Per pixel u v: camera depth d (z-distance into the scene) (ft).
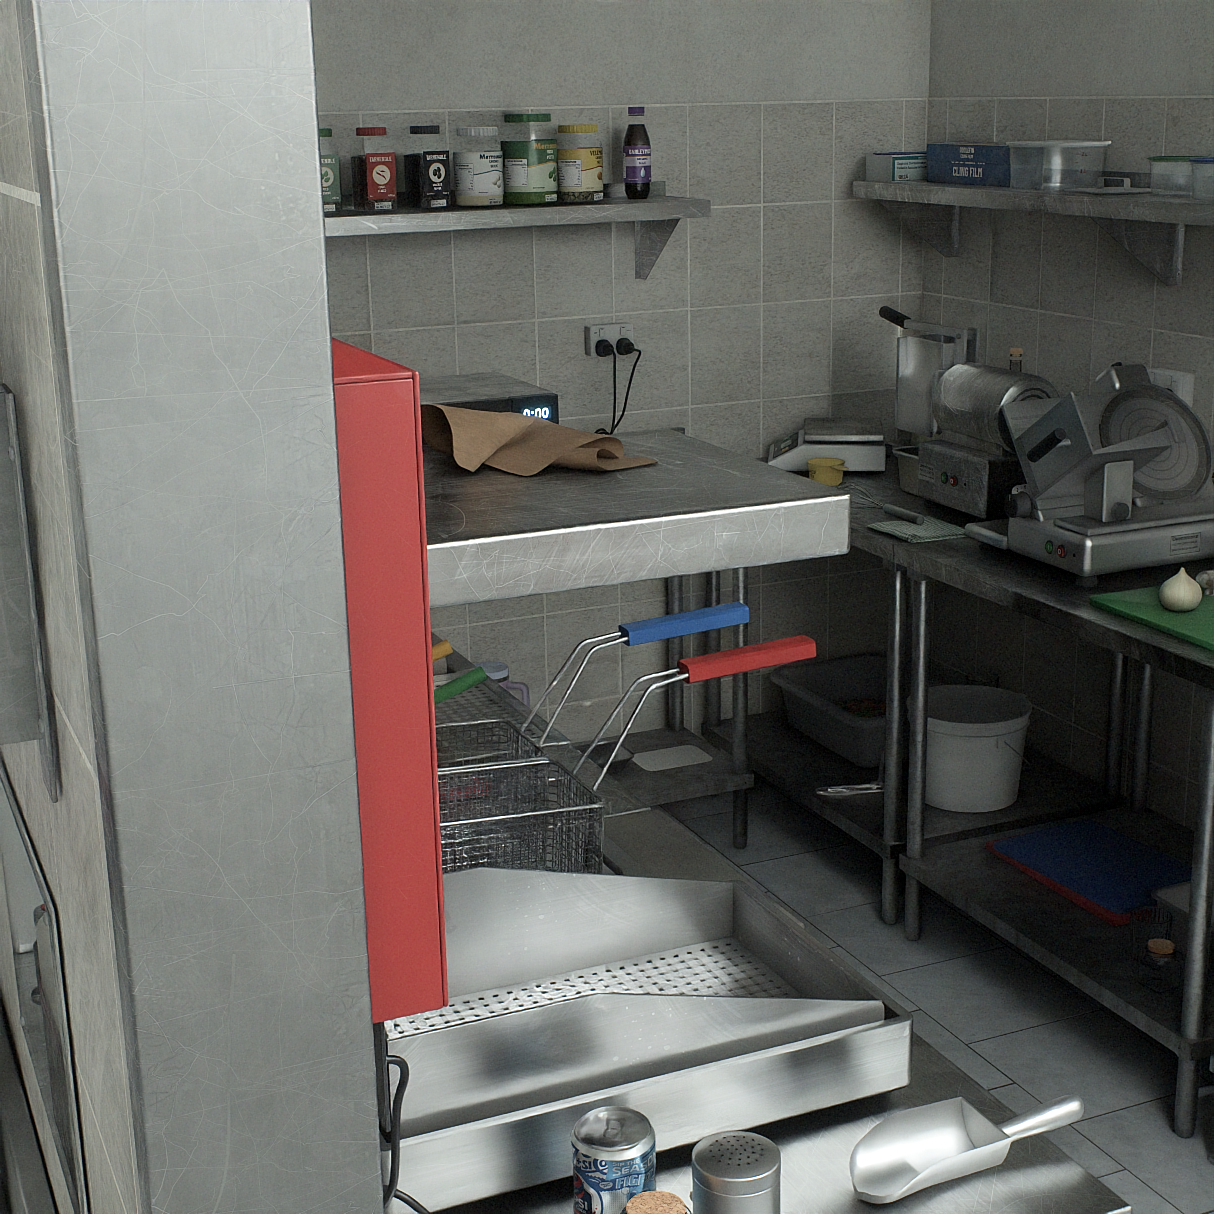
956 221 15.588
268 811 2.550
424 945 2.800
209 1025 2.591
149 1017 2.552
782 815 15.821
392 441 2.588
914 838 13.219
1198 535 11.762
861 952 13.291
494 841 7.109
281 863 2.577
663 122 14.850
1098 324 14.083
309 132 2.351
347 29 13.673
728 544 5.029
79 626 2.596
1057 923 12.192
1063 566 11.650
